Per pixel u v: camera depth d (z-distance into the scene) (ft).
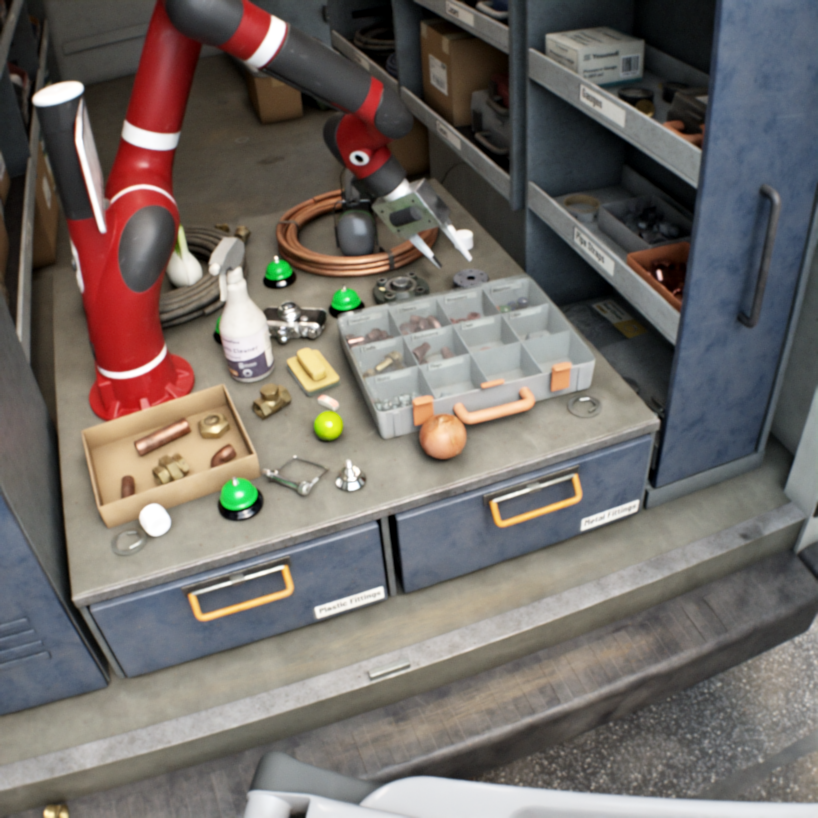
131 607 4.173
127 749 4.241
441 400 4.724
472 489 4.585
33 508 4.008
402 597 4.959
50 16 11.887
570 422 4.833
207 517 4.434
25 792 4.129
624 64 4.884
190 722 4.366
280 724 4.491
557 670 4.846
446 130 6.813
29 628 4.010
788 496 5.336
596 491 4.929
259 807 2.323
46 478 4.537
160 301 5.734
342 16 9.194
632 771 5.872
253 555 4.306
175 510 4.482
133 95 4.664
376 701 4.670
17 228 6.262
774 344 4.789
